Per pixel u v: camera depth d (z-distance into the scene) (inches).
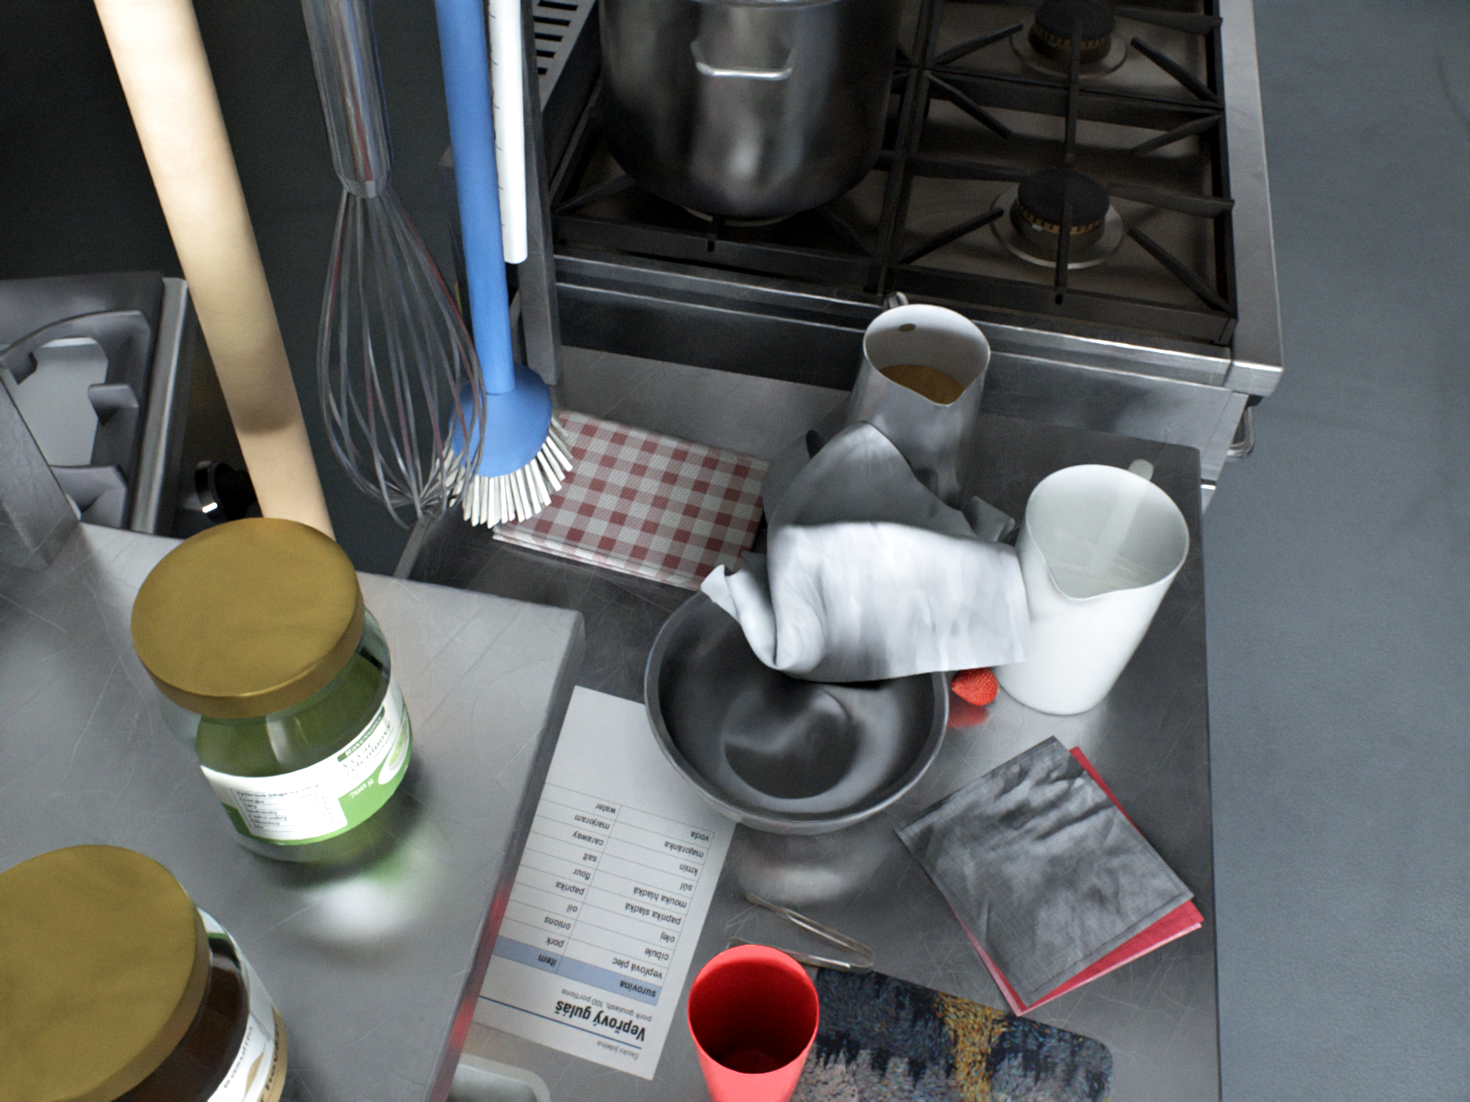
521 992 40.05
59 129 120.72
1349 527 97.09
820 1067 38.97
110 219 113.41
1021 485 53.06
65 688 21.07
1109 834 43.75
